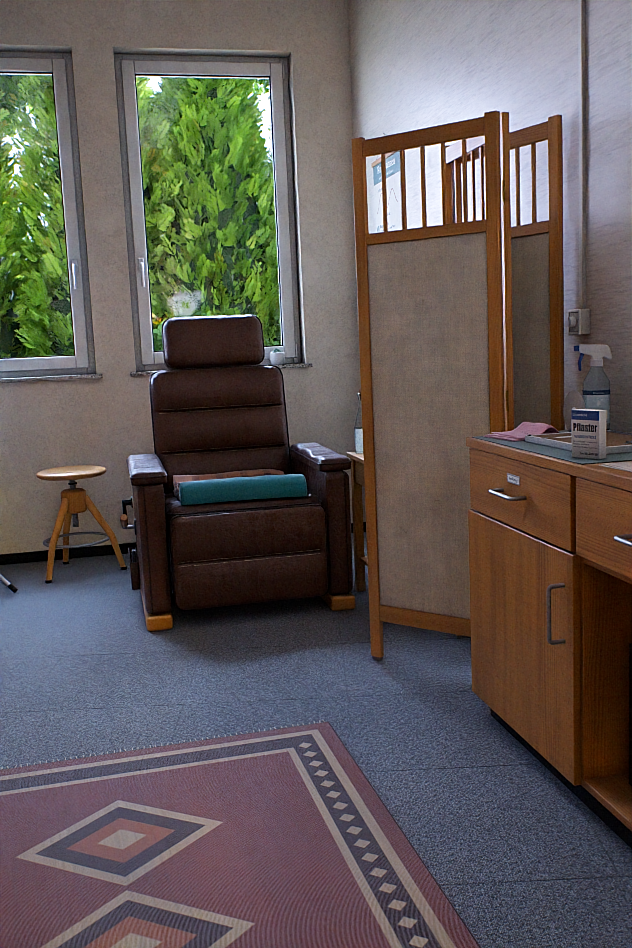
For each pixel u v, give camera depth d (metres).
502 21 3.096
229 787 2.291
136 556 3.950
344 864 1.936
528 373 2.944
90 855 2.012
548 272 2.823
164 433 4.160
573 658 2.046
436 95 3.723
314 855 1.974
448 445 2.880
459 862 1.935
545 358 2.873
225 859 1.974
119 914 1.799
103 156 4.666
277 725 2.660
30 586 4.340
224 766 2.405
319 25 4.819
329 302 5.016
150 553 3.545
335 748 2.481
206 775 2.360
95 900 1.848
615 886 1.829
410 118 4.040
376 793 2.229
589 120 2.609
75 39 4.568
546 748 2.211
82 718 2.771
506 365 2.751
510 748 2.449
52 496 4.821
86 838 2.083
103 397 4.815
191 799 2.239
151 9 4.628
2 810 2.226
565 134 2.745
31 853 2.031
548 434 2.386
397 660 3.145
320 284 4.992
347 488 3.690
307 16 4.800
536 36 2.874
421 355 2.893
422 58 3.845
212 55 4.819
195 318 4.270
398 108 4.184
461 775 2.313
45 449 4.783
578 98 2.658
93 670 3.178
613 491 1.830
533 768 2.333
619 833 2.000
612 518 1.841
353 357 5.084
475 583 2.575
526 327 2.929
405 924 1.731
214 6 4.693
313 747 2.493
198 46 4.700
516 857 1.944
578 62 2.621
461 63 3.455
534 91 2.913
